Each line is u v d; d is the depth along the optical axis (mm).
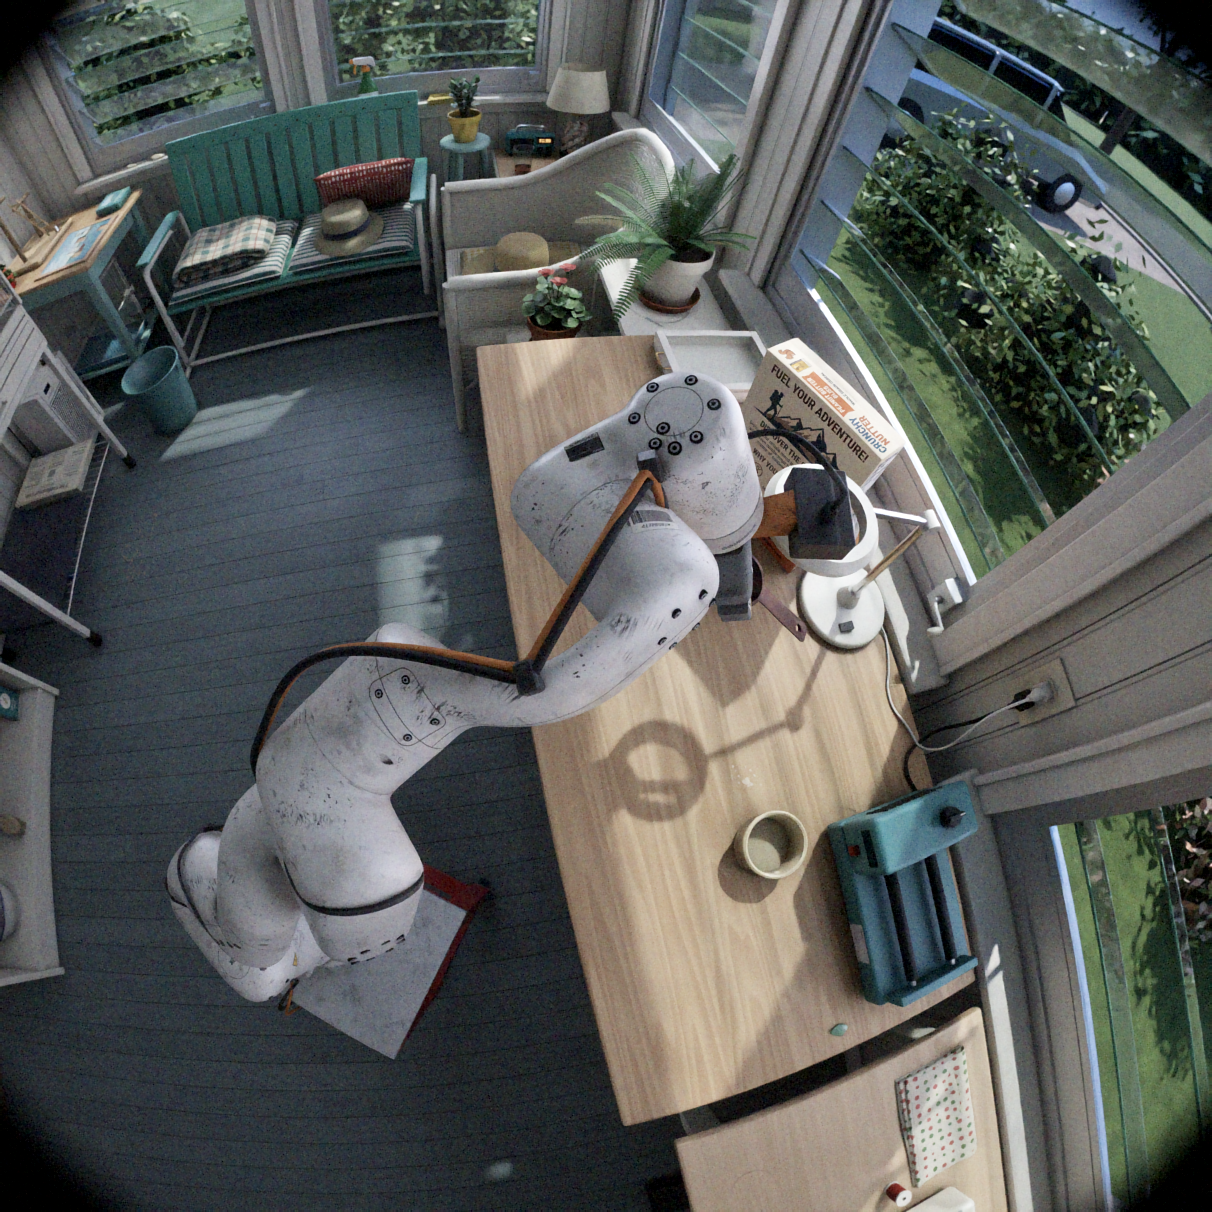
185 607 1463
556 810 704
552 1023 1161
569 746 740
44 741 1174
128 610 1426
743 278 1207
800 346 678
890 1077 575
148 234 1596
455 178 1773
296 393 1837
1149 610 463
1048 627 625
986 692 757
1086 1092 470
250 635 1464
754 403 743
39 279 1162
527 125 1711
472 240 1738
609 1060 572
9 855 963
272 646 1461
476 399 1899
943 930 611
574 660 287
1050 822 634
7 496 1351
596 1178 975
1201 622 395
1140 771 465
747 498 370
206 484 1642
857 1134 534
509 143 1758
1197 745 389
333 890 277
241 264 1550
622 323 1174
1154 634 458
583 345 1046
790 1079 1134
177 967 1046
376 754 313
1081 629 569
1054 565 588
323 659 296
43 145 1107
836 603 851
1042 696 614
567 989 1205
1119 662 511
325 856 283
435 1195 899
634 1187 969
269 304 2038
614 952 635
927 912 641
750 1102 1101
